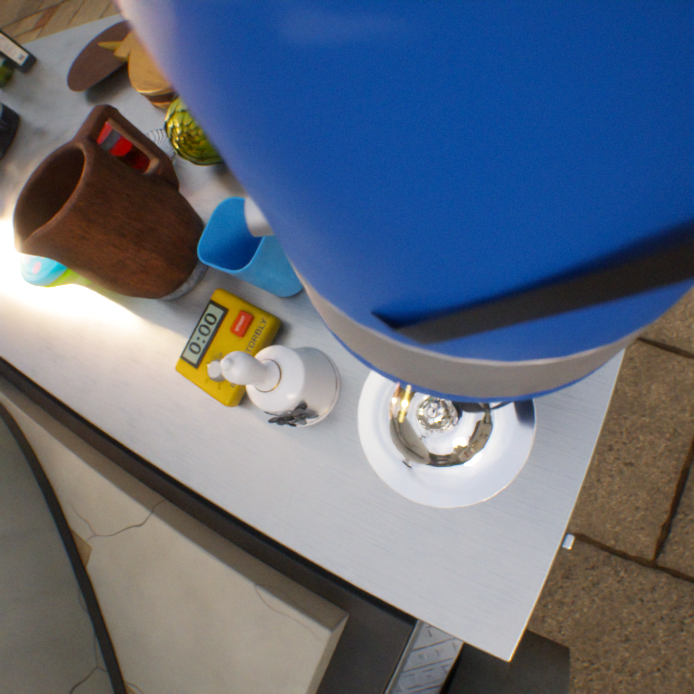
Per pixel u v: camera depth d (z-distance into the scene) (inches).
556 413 12.60
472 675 28.00
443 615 12.49
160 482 19.70
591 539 43.42
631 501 42.75
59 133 26.99
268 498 15.38
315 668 13.58
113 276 15.34
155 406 18.16
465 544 12.74
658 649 38.26
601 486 44.22
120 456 20.94
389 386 11.87
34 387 24.84
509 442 10.49
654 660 38.13
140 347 19.20
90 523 18.38
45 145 27.41
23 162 28.23
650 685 37.63
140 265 15.43
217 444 16.62
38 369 21.87
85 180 12.52
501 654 11.64
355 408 14.92
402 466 11.30
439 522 13.15
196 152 17.25
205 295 18.40
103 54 25.77
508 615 11.84
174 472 17.10
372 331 2.44
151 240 15.21
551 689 27.11
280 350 13.78
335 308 2.54
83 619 16.44
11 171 28.74
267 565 16.81
